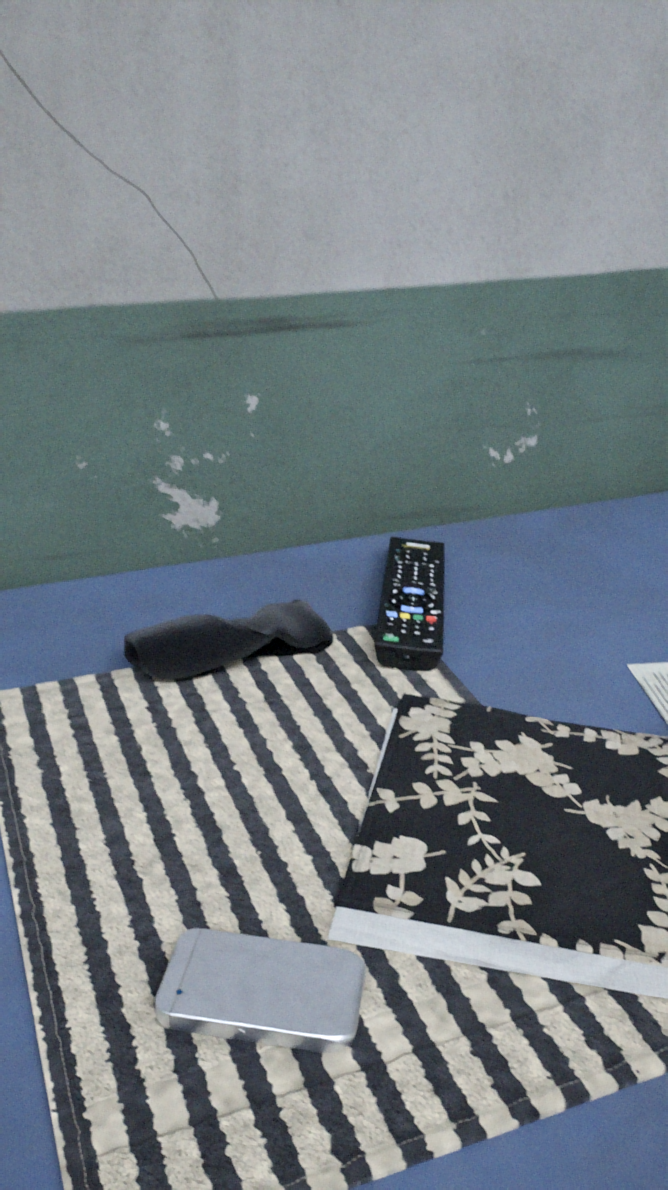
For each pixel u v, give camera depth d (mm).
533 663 826
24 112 817
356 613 888
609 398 1143
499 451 1121
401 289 997
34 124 823
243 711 753
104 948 560
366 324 1000
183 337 942
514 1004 534
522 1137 476
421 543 964
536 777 688
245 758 705
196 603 897
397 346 1023
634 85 991
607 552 1002
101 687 775
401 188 953
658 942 567
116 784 678
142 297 913
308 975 532
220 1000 517
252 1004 515
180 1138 467
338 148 917
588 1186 456
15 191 839
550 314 1069
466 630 868
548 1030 521
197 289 927
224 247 919
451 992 540
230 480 1022
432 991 540
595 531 1042
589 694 790
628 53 975
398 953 562
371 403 1040
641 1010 533
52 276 878
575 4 936
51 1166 459
